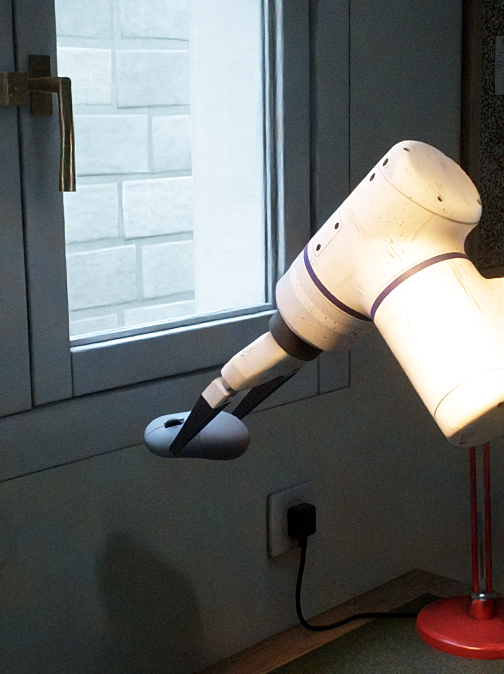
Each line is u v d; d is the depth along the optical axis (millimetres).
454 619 1558
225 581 1498
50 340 1268
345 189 1579
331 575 1653
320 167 1538
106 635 1363
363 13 1564
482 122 1771
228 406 1465
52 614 1302
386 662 1485
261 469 1522
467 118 1738
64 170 1202
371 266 1040
